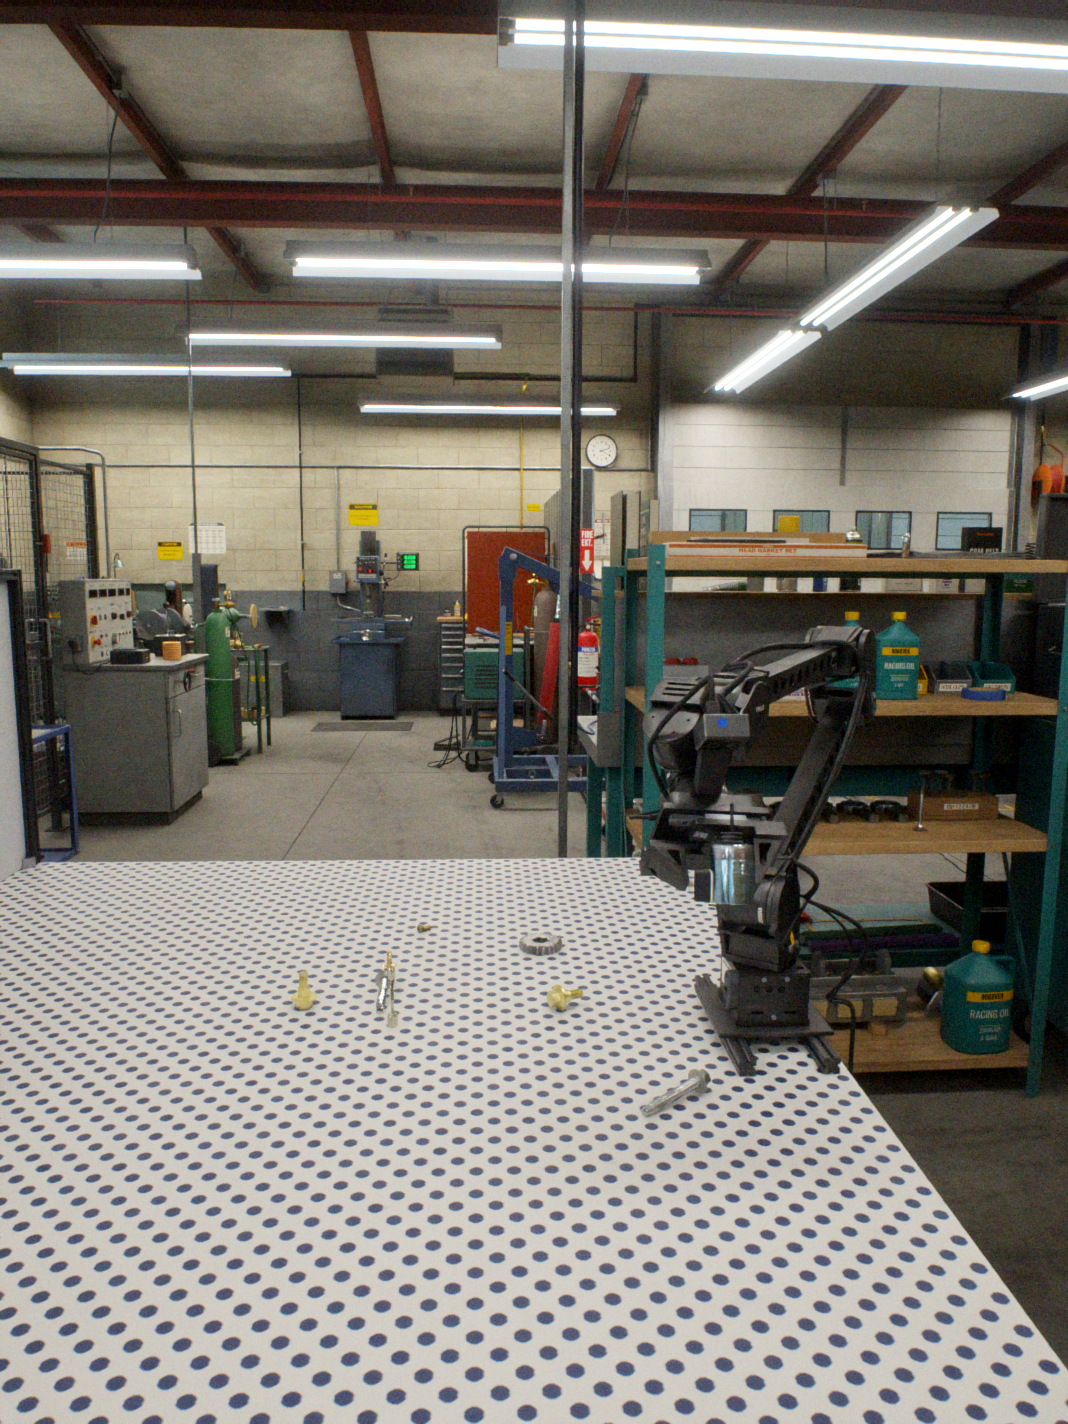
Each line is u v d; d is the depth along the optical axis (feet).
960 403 33.958
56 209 23.075
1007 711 8.443
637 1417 2.211
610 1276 2.670
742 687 3.436
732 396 33.468
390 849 17.051
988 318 30.977
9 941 5.076
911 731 9.876
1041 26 11.073
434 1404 2.245
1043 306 33.664
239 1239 2.808
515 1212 2.942
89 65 17.653
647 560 8.182
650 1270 2.693
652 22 10.494
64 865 6.409
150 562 33.079
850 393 33.688
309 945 5.063
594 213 23.821
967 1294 2.594
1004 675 9.244
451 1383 2.305
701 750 3.112
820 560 8.165
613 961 4.875
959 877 15.567
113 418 32.367
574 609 9.407
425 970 4.753
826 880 15.409
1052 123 20.652
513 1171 3.147
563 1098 3.592
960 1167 7.890
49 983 4.560
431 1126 3.404
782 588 10.111
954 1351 2.399
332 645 33.826
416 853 16.816
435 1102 3.560
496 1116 3.470
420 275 19.789
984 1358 2.375
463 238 28.249
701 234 24.033
